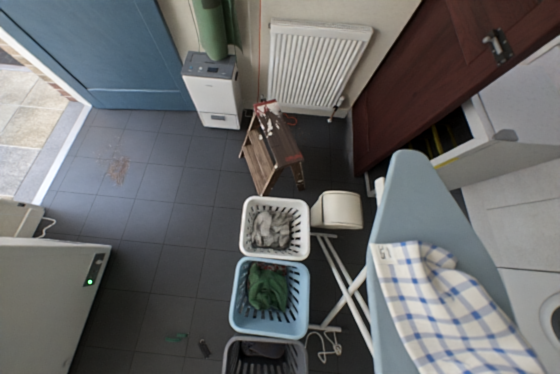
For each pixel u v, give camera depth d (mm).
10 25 1099
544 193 1070
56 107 1768
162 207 1459
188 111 1787
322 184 1558
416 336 421
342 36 1066
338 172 1599
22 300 835
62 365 1044
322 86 1398
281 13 1064
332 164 1625
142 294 1252
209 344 1166
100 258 1223
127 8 1025
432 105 830
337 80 1338
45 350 949
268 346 1073
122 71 1395
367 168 1343
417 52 992
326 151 1669
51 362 984
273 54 1204
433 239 500
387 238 498
